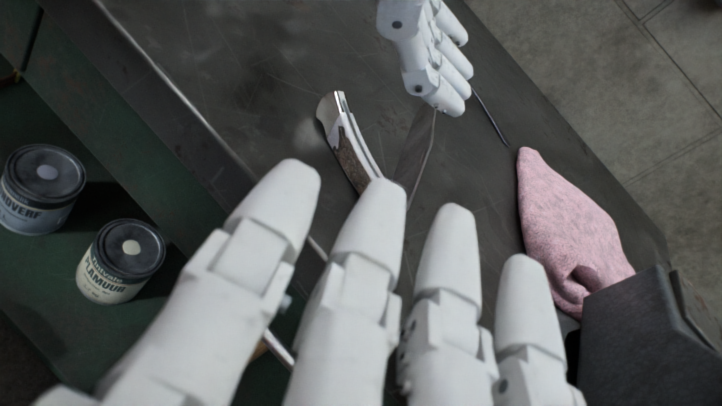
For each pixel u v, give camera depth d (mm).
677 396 262
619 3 765
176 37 307
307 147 333
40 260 816
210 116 288
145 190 387
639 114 818
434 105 223
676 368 278
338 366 65
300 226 86
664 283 352
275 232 81
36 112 955
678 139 809
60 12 295
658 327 316
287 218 84
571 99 853
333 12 478
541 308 104
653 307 336
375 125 410
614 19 777
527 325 98
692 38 744
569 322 384
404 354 85
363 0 546
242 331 62
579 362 346
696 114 783
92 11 283
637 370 298
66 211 824
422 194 399
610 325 354
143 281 819
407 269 331
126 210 966
